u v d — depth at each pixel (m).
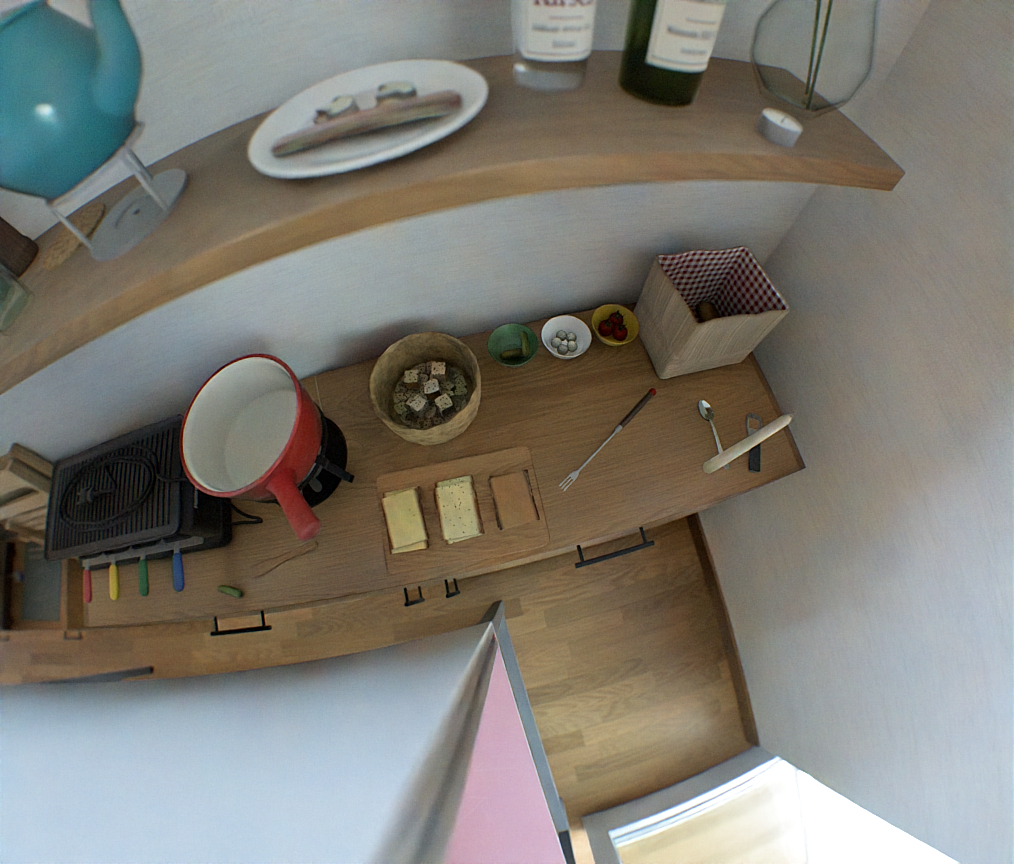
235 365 0.505
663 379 0.694
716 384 0.687
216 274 0.229
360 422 0.687
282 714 0.238
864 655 0.593
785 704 0.879
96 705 0.298
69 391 0.519
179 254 0.213
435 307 0.665
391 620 1.313
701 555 1.317
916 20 0.210
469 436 0.669
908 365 0.448
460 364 0.693
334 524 0.624
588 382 0.696
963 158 0.255
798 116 0.261
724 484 0.621
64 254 0.234
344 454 0.658
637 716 1.159
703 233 0.612
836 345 0.594
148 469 0.536
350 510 0.632
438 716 0.185
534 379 0.702
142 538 0.504
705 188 0.512
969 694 0.337
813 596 0.761
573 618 1.296
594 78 0.272
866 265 0.477
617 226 0.570
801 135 0.246
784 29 0.268
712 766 1.066
